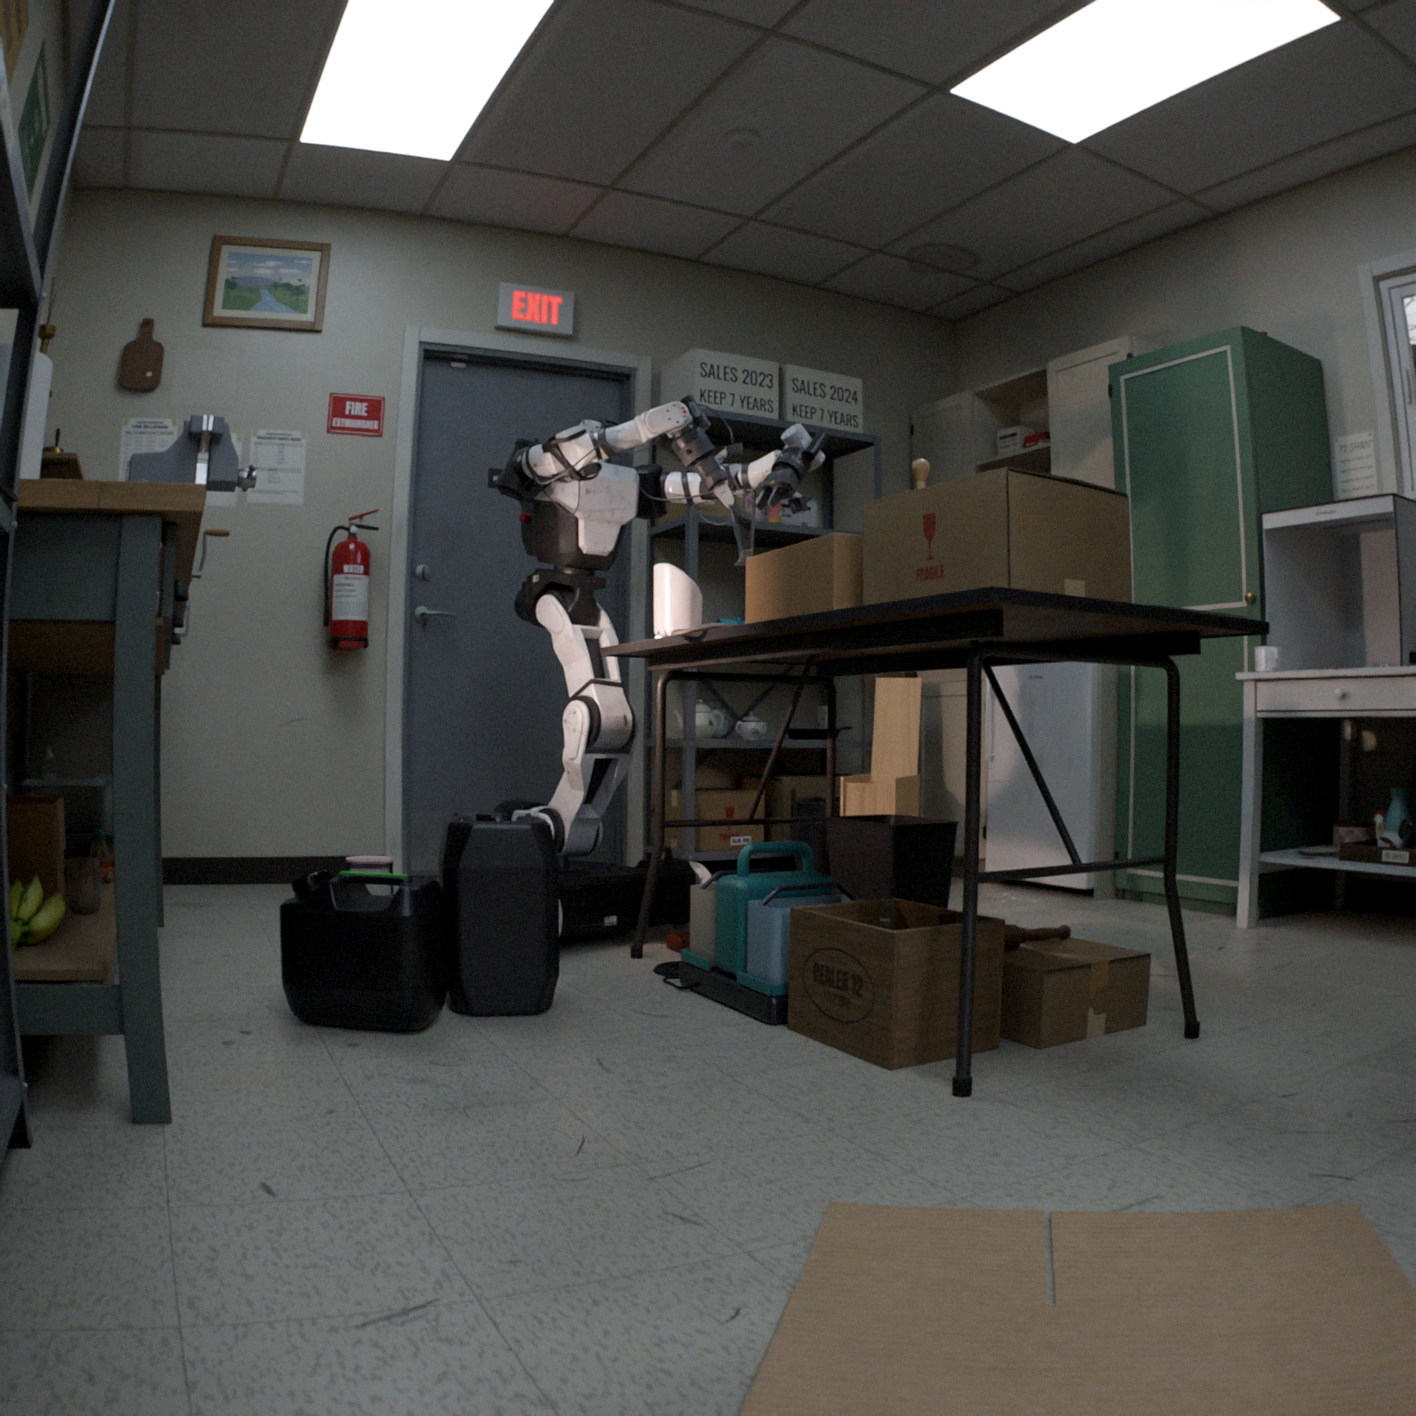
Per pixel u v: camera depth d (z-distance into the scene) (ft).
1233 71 9.292
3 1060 4.181
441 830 14.170
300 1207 3.984
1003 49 9.564
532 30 9.399
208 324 12.403
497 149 11.953
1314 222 11.389
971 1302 3.349
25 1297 2.871
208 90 9.866
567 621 10.255
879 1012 6.267
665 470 15.332
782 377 14.937
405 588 13.708
